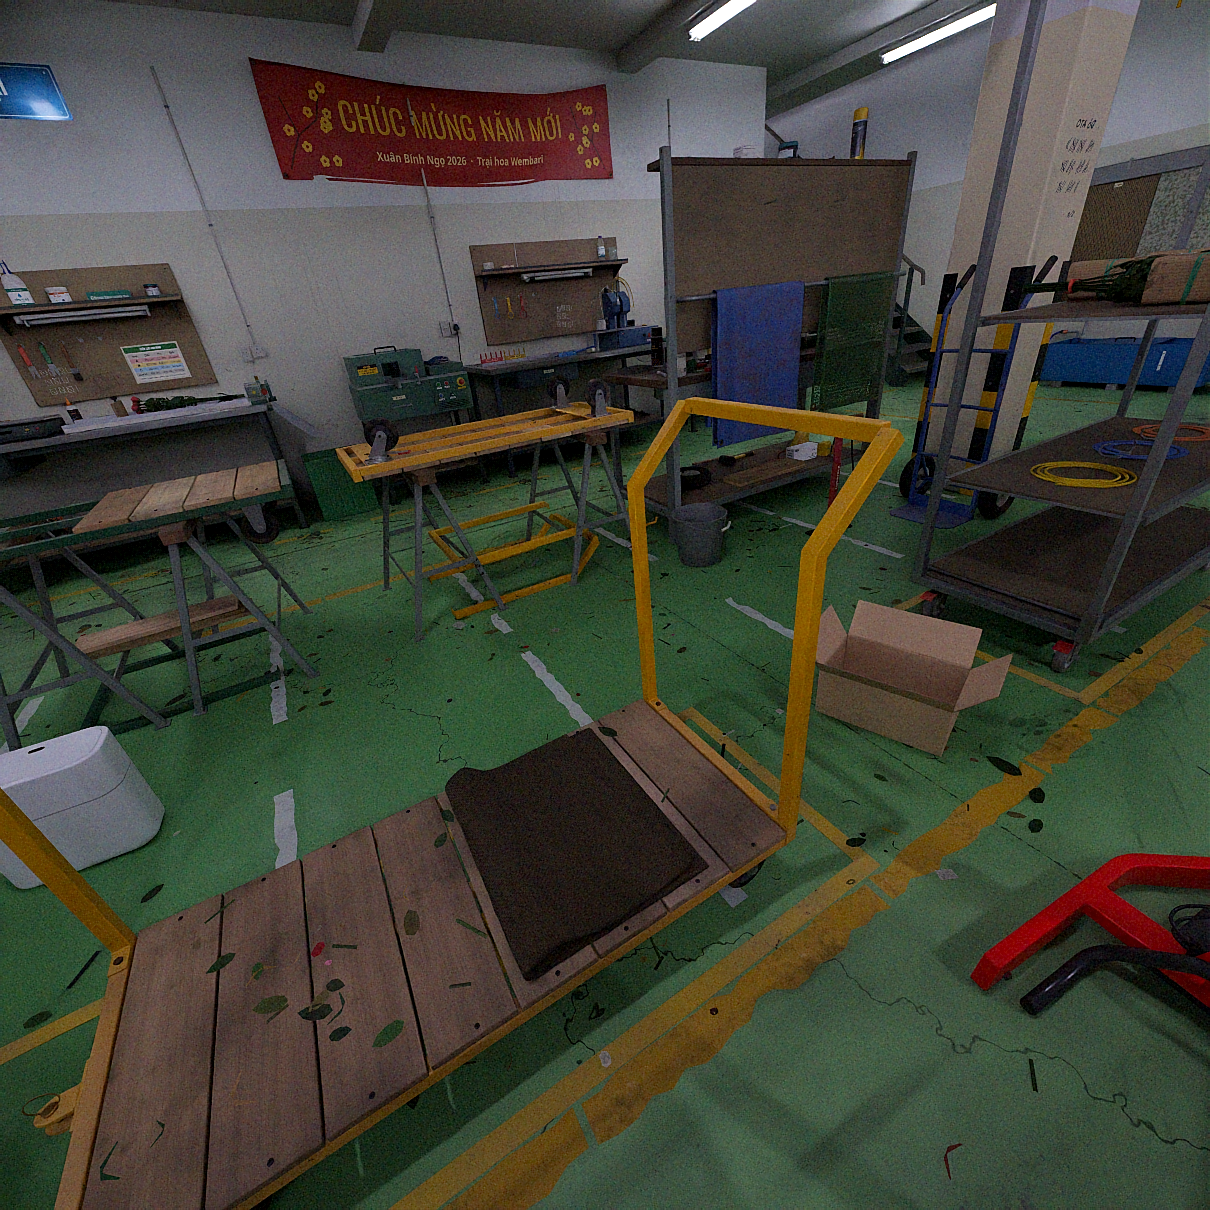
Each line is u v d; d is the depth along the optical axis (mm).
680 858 1070
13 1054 1086
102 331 3526
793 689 960
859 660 1803
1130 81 4722
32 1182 913
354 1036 872
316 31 3507
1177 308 1329
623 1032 1016
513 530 3433
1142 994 987
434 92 3867
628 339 4681
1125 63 4714
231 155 3530
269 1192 750
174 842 1517
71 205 3274
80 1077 1040
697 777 1269
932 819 1342
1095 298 1740
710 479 3199
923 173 6288
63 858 945
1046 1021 966
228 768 1761
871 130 6616
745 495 3129
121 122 3248
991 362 2860
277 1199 865
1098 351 5118
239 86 3431
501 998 899
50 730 2044
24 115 3060
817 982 1056
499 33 3887
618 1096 934
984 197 2665
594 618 2368
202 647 2460
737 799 1203
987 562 2011
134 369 3668
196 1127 791
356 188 3906
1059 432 4110
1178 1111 850
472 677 2071
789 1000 1034
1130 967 1026
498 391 4228
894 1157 837
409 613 2584
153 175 3393
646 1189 834
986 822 1320
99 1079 855
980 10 3971
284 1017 907
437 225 4235
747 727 1687
